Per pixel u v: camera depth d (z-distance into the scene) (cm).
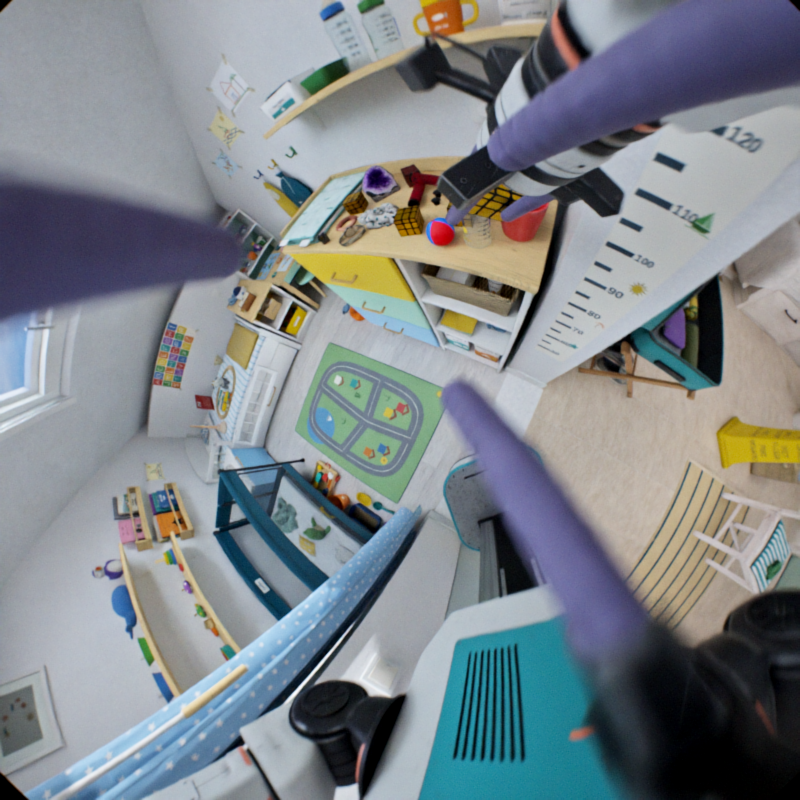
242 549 95.1
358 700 8.0
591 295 29.4
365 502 130.6
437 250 40.7
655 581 44.8
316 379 159.3
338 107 27.2
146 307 77.3
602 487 80.7
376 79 17.7
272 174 61.8
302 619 29.0
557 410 99.0
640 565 54.9
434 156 40.1
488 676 8.2
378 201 50.6
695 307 30.5
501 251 35.5
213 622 36.4
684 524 46.0
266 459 157.7
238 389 141.1
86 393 39.3
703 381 27.3
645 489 67.1
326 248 54.6
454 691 7.7
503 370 113.4
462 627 17.0
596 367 90.2
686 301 19.2
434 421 123.3
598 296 28.2
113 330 52.0
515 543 53.8
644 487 67.7
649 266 14.8
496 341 84.4
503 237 35.6
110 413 62.8
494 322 60.9
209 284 123.2
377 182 46.2
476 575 70.5
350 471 138.3
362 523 129.8
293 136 38.9
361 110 28.1
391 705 7.2
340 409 147.4
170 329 107.7
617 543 67.7
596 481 83.0
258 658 15.3
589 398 92.0
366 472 134.1
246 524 114.4
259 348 137.8
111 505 44.8
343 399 147.5
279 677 12.7
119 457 71.0
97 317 37.0
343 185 54.4
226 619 46.8
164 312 104.0
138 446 93.5
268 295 152.7
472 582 65.2
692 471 51.2
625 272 19.2
